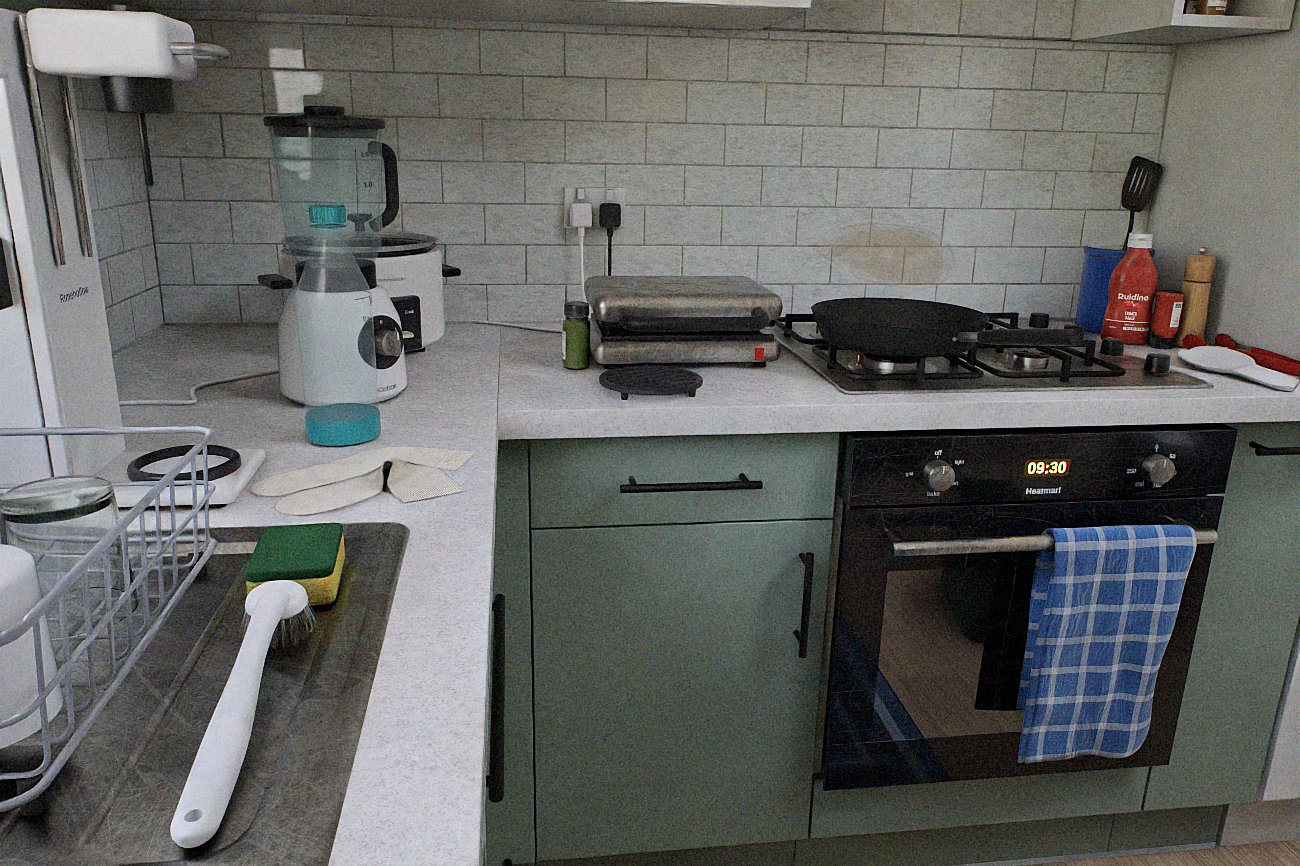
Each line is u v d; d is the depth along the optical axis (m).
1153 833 1.783
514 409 1.285
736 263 1.882
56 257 0.871
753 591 1.447
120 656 0.630
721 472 1.383
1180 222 1.885
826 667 1.527
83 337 0.930
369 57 1.686
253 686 0.596
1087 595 1.400
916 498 1.391
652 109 1.777
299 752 0.569
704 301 1.482
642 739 1.496
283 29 1.655
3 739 0.535
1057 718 1.450
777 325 1.801
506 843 1.517
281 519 0.911
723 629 1.459
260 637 0.634
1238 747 1.666
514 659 1.425
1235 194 1.740
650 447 1.357
